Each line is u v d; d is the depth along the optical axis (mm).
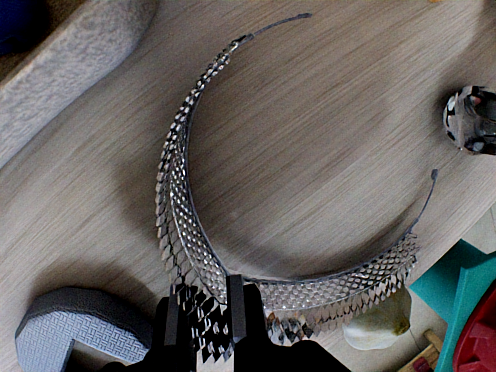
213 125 166
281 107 170
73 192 160
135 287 180
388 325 178
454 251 468
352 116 178
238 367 111
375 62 173
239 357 114
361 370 1385
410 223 205
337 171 185
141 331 168
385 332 178
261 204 181
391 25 169
